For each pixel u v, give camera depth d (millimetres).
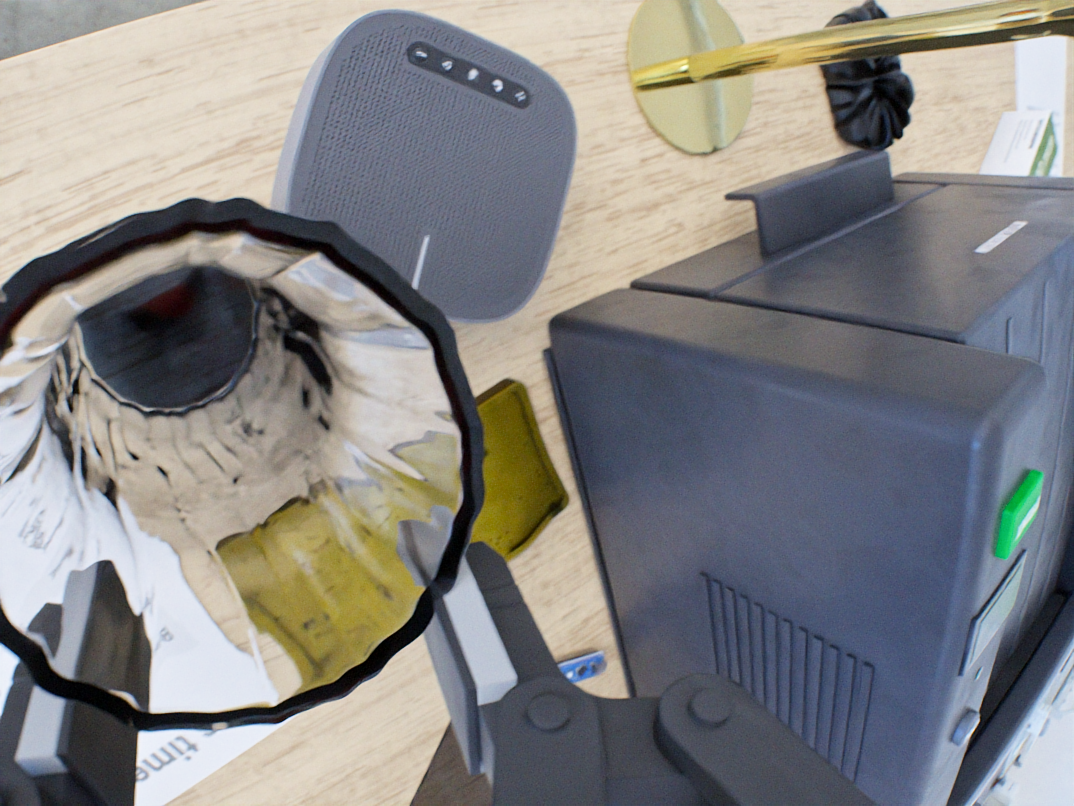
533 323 327
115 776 72
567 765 66
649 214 349
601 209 332
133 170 216
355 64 222
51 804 57
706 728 70
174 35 210
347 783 334
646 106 326
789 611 242
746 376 213
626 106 324
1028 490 160
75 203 207
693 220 367
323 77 217
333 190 231
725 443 235
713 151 358
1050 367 257
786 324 231
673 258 365
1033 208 294
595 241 335
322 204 230
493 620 91
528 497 337
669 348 244
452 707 90
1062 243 240
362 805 344
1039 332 236
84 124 201
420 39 231
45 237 204
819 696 244
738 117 362
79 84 196
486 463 318
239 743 292
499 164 263
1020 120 557
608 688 428
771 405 207
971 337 190
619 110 323
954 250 261
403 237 249
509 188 268
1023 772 2354
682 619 319
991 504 152
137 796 267
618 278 348
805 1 378
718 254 339
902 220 323
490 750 76
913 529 174
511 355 325
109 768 71
